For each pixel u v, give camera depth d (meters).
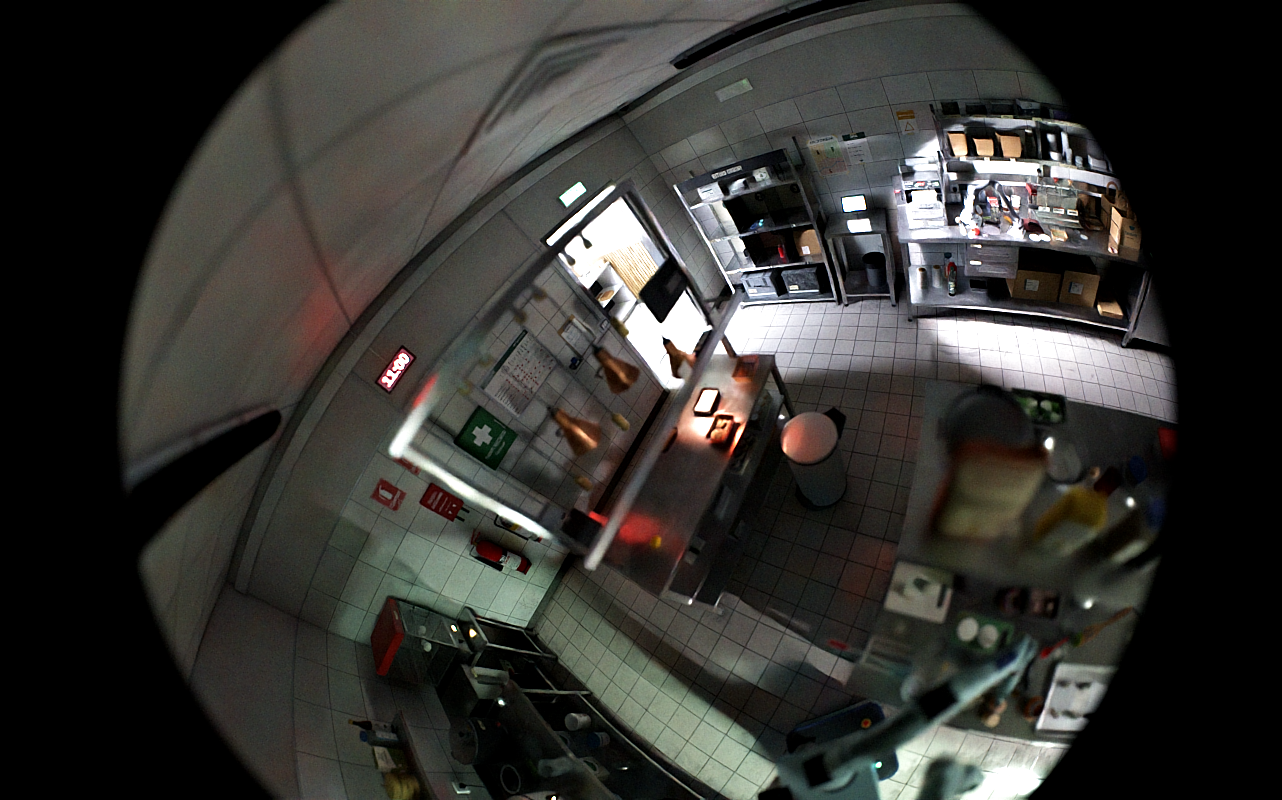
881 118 1.613
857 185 2.283
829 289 3.223
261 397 0.702
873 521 1.917
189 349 0.202
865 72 1.341
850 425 2.404
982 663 0.438
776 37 1.422
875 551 1.802
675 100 2.360
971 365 1.956
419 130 0.465
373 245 0.884
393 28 0.139
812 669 1.595
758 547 2.300
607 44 0.619
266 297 0.401
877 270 2.609
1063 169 0.751
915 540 0.664
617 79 1.223
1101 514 0.244
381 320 1.739
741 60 1.721
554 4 0.293
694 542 2.008
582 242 1.326
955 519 0.528
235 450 0.455
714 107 2.284
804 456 1.779
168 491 0.164
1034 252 1.427
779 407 2.251
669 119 2.585
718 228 3.436
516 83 0.561
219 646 0.573
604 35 0.536
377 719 1.170
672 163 3.070
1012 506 0.396
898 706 0.749
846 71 1.421
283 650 1.022
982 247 1.524
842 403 2.550
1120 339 0.913
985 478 0.408
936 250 2.286
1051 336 1.496
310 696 0.913
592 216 1.305
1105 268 0.915
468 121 0.623
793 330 3.332
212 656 0.479
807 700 1.486
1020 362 1.654
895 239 2.497
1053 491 0.454
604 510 3.363
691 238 3.781
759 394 1.972
